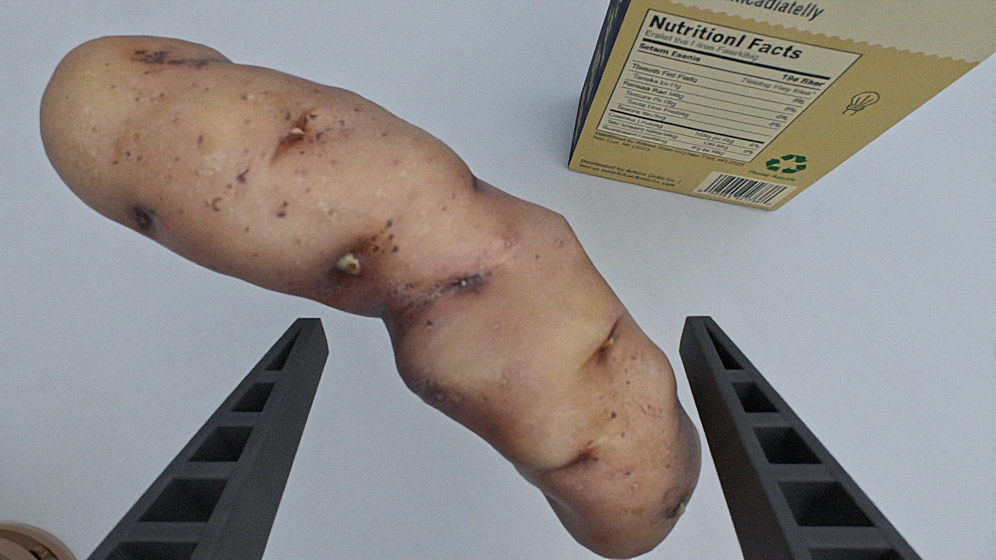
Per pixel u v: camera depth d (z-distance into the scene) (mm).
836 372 244
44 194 249
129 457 220
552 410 83
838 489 73
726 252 258
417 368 86
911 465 234
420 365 85
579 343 83
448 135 268
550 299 85
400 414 230
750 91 185
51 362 229
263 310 239
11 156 254
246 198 79
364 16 285
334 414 228
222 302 239
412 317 89
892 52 158
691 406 237
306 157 82
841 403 240
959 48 153
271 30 280
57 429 221
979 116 286
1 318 233
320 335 106
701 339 97
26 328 232
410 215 85
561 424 83
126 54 84
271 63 274
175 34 276
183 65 85
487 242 88
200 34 277
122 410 225
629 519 90
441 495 222
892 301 255
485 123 271
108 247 244
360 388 232
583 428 85
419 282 87
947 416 241
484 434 90
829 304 253
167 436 223
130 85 81
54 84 82
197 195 79
